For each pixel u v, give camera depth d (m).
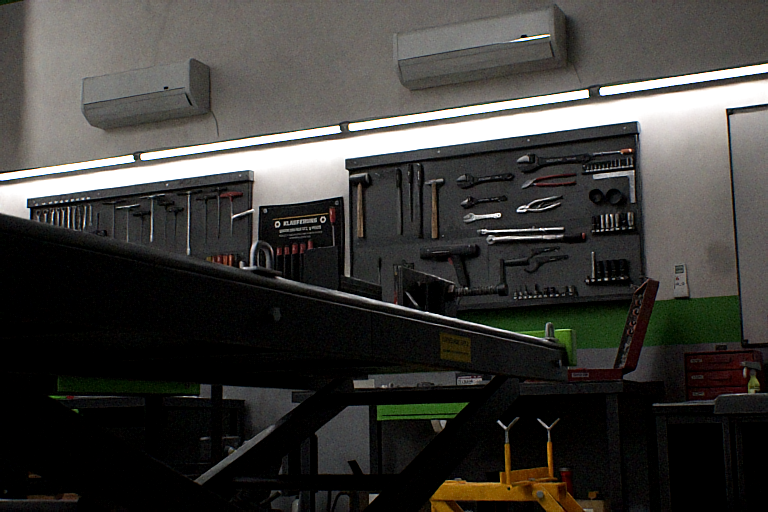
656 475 5.158
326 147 6.253
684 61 5.475
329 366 2.436
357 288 2.633
